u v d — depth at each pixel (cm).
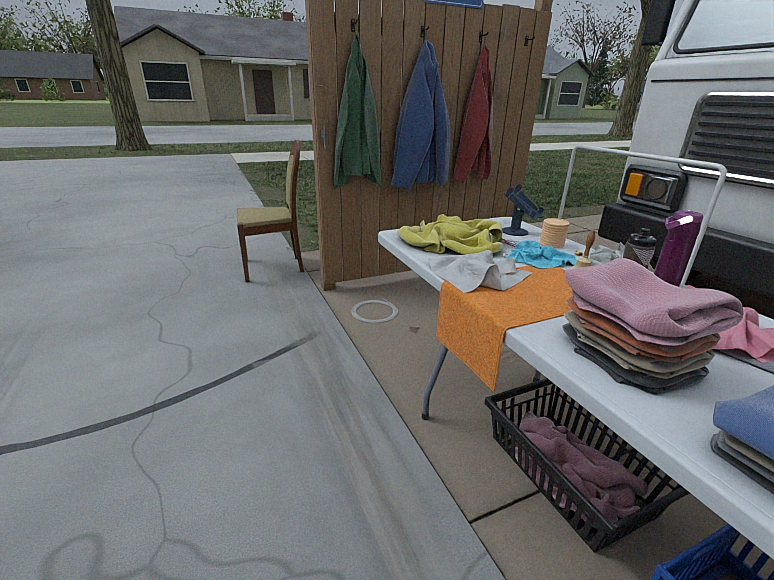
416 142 252.5
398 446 163.5
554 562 123.7
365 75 236.1
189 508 137.5
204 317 254.0
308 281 305.7
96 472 149.7
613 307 85.9
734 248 208.6
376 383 199.0
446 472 152.6
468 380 202.5
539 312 114.2
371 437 167.5
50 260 333.4
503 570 121.4
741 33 208.5
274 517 135.1
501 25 261.9
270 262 338.6
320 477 149.6
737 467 66.9
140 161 806.7
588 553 126.4
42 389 190.4
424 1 236.5
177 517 134.5
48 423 171.1
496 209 322.6
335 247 278.9
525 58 278.5
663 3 246.4
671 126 232.8
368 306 271.4
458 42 255.0
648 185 248.6
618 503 138.4
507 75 278.2
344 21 224.3
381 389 195.0
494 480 149.8
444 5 242.4
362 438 167.0
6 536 127.7
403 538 129.6
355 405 184.6
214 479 148.0
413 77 245.1
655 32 253.2
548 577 119.8
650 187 247.7
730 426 65.3
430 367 211.6
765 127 192.1
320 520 134.5
